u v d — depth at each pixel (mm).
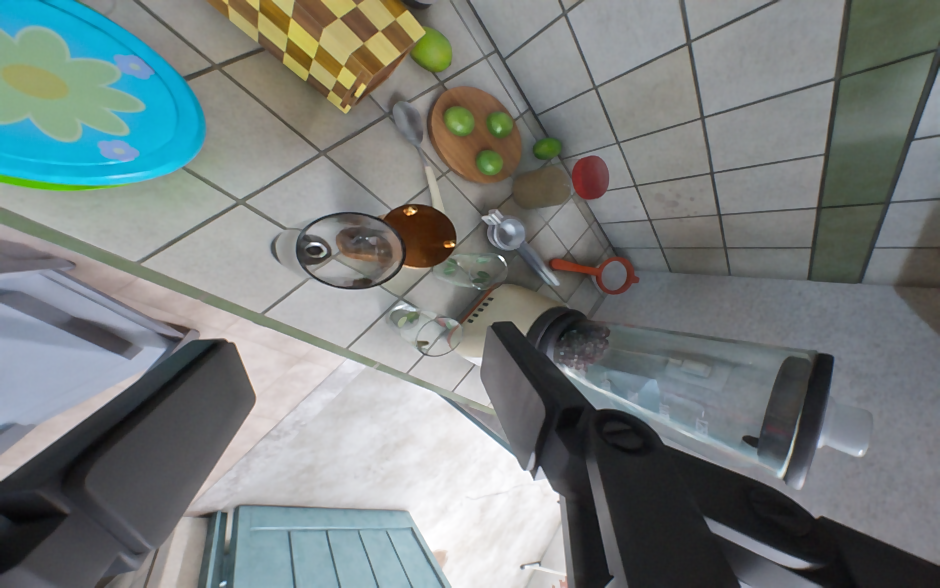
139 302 843
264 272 291
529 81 437
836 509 323
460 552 1904
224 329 973
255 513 1074
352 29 228
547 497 2498
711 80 332
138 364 760
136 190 231
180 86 186
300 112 288
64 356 621
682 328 576
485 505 1988
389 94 338
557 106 452
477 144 410
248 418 1055
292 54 256
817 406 179
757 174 400
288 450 1156
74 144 165
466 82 397
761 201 431
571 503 53
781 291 532
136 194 231
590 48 361
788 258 498
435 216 238
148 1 220
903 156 314
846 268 462
